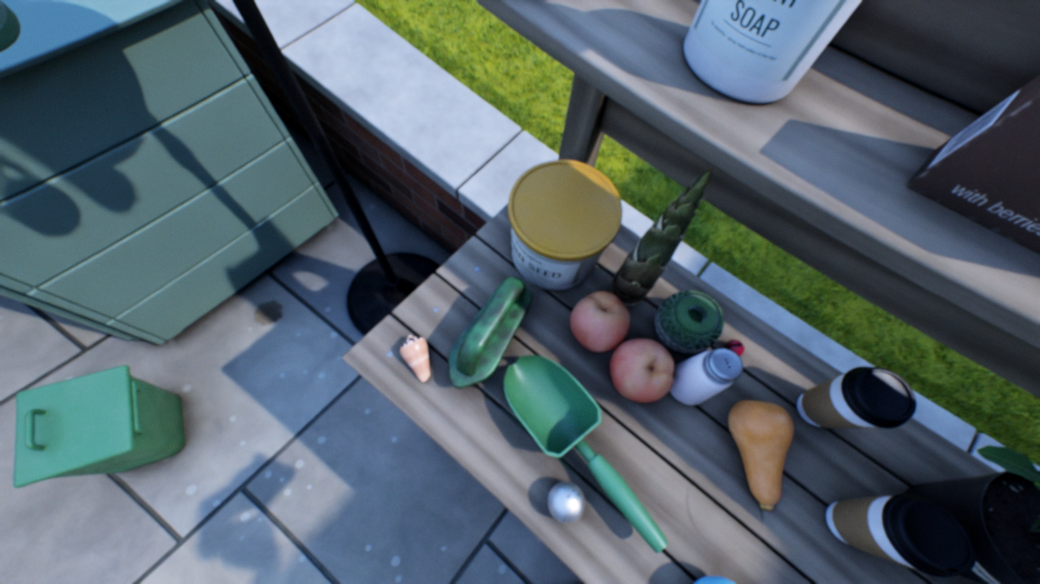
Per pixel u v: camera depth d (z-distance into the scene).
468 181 1.118
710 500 0.544
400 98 1.194
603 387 0.584
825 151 0.321
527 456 0.545
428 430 0.547
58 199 0.947
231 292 1.407
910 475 0.575
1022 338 0.294
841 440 0.584
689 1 0.367
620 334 0.546
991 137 0.273
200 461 1.271
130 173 1.002
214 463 1.271
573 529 0.520
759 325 0.634
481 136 1.172
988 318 0.296
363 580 1.194
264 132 1.157
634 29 0.353
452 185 1.111
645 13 0.359
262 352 1.388
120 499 1.233
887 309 0.524
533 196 0.550
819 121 0.330
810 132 0.326
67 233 0.994
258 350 1.389
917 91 0.344
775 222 0.527
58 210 0.958
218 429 1.302
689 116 0.325
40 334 1.369
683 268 0.660
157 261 1.168
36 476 1.049
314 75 1.195
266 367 1.372
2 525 1.206
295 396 1.347
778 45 0.293
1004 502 0.484
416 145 1.144
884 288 0.507
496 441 0.548
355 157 1.499
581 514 0.498
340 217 1.580
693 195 0.418
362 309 1.424
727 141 0.319
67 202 0.960
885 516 0.461
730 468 0.560
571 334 0.608
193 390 1.336
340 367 1.387
